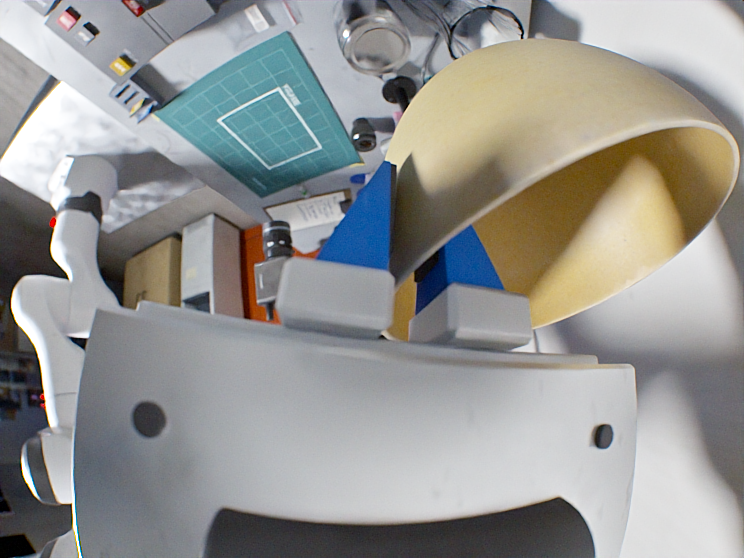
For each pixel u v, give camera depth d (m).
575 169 0.159
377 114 0.474
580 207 0.168
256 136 0.463
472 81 0.066
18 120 0.528
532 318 0.190
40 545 0.647
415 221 0.071
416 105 0.091
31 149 0.306
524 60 0.056
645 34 0.094
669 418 0.176
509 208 0.198
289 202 0.698
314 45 0.315
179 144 0.424
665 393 0.188
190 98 0.339
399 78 0.391
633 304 0.245
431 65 0.375
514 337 0.058
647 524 0.166
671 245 0.110
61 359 0.311
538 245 0.194
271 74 0.345
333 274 0.055
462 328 0.056
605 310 0.311
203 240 1.830
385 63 0.258
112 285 2.197
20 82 0.388
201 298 1.757
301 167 0.580
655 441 0.195
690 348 0.152
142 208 0.675
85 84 0.223
